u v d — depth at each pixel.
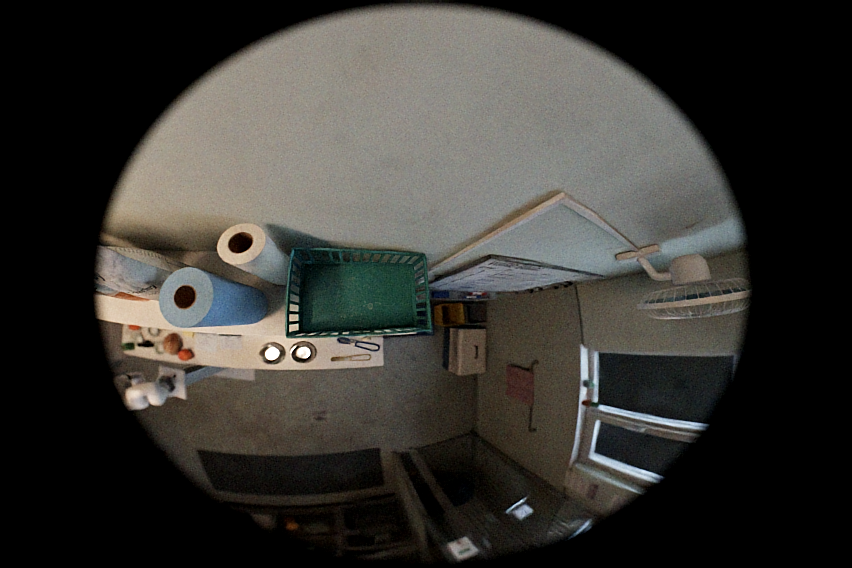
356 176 0.191
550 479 0.939
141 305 0.233
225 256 0.212
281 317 0.392
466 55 0.064
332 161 0.163
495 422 1.746
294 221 0.278
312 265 0.445
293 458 1.248
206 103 0.059
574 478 0.774
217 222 0.235
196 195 0.158
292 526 0.668
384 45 0.057
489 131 0.132
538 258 0.534
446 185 0.216
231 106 0.072
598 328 1.007
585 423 0.969
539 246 0.431
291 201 0.222
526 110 0.105
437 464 1.774
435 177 0.201
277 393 1.417
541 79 0.074
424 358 2.081
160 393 0.346
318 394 1.569
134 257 0.116
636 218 0.248
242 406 1.234
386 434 1.692
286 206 0.232
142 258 0.131
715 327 0.382
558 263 0.591
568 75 0.064
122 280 0.108
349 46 0.054
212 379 1.182
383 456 1.598
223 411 1.132
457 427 2.007
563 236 0.362
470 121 0.123
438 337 2.207
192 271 0.186
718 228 0.193
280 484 1.066
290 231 0.312
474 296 1.173
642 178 0.149
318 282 0.443
